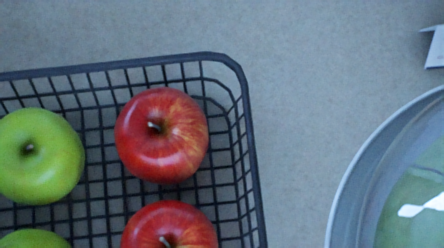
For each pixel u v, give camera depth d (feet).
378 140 1.915
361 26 2.302
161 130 2.064
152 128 2.050
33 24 2.320
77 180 2.120
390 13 2.310
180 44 2.299
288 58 2.284
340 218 1.877
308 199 2.190
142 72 2.281
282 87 2.264
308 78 2.269
